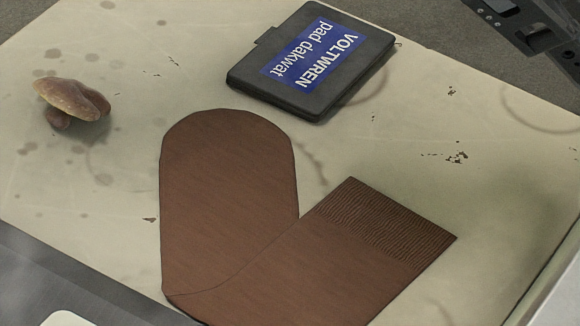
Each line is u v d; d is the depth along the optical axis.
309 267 0.641
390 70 0.746
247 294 0.624
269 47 0.726
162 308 0.604
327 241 0.654
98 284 0.608
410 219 0.671
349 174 0.689
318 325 0.617
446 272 0.653
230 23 0.756
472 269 0.656
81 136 0.683
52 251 0.617
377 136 0.710
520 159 0.712
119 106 0.701
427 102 0.732
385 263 0.649
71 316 0.594
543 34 0.453
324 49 0.730
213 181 0.671
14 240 0.619
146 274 0.629
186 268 0.632
